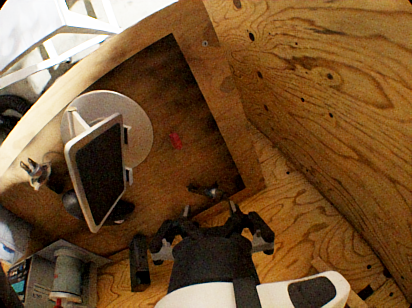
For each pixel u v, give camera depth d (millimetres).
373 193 194
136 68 190
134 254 347
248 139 312
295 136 357
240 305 68
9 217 221
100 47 162
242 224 217
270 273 296
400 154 129
